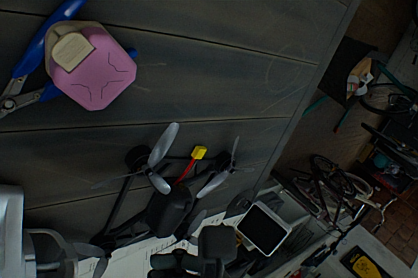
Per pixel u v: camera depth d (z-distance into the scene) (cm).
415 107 194.2
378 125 441.5
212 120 38.0
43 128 24.3
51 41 18.7
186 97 32.7
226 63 33.2
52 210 30.2
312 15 37.3
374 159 462.7
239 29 31.3
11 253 22.0
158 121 32.2
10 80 19.9
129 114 29.3
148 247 47.3
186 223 48.3
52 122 24.5
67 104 24.4
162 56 27.5
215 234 14.3
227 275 21.0
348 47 152.4
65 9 18.9
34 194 27.6
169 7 24.8
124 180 34.5
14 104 20.4
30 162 25.3
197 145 39.1
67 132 26.0
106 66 20.2
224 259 13.8
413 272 309.7
